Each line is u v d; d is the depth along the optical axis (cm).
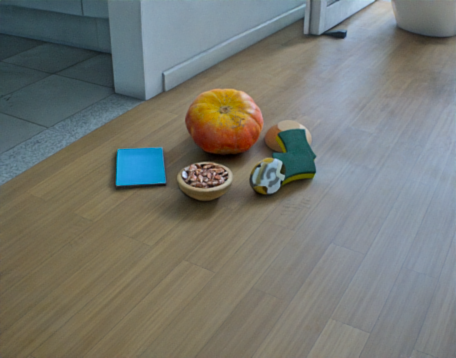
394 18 243.0
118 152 125.7
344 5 227.5
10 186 114.5
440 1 204.2
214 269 93.0
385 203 110.9
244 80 168.5
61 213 106.2
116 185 113.6
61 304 84.6
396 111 151.0
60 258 94.4
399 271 92.6
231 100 125.6
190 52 167.3
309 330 81.0
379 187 116.2
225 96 126.1
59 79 169.2
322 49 197.5
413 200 111.9
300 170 115.8
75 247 97.2
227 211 107.8
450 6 207.2
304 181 117.9
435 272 92.2
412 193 114.2
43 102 153.5
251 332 80.6
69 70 176.3
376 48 201.2
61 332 79.5
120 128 138.9
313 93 160.5
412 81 172.1
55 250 96.3
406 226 104.0
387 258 95.7
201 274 91.8
